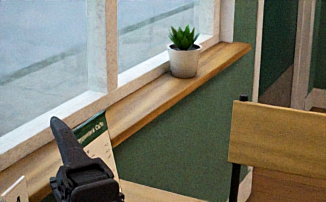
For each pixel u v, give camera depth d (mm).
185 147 1649
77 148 482
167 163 1543
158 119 1444
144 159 1402
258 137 1228
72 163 469
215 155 1916
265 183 2529
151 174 1455
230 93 1959
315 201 2382
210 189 1925
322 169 1191
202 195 1858
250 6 2014
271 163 1228
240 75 2033
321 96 3468
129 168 1332
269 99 2780
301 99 3232
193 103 1652
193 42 1505
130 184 1008
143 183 1418
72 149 479
